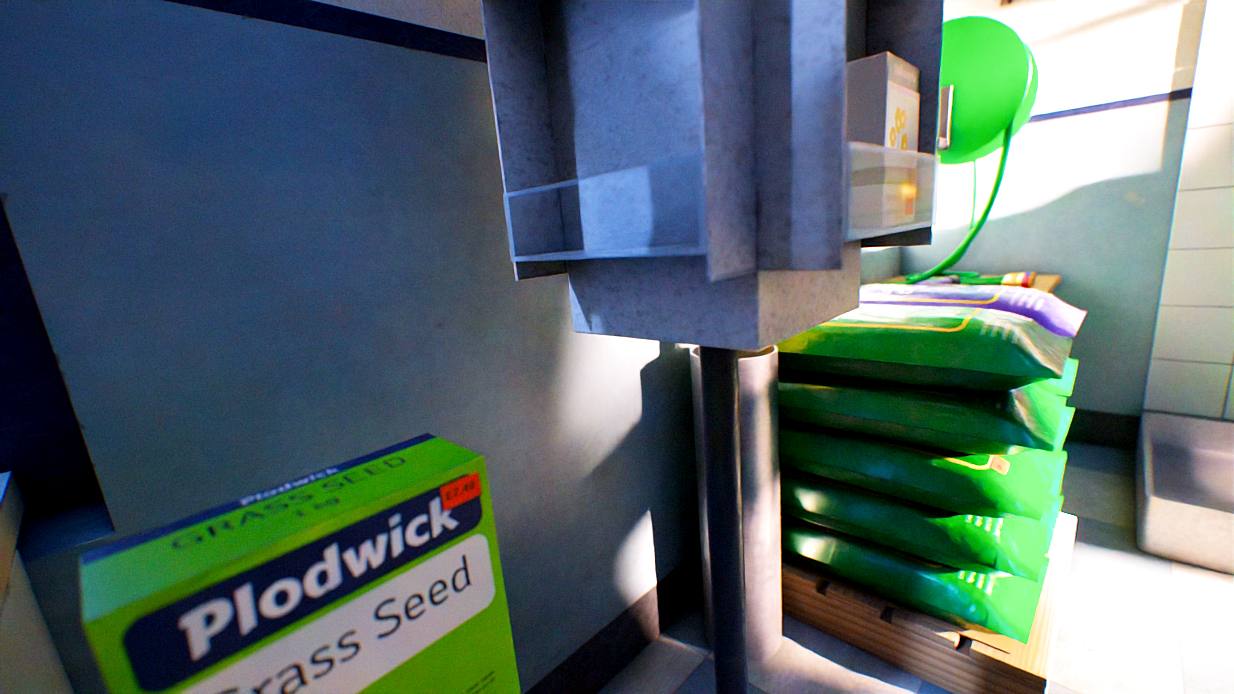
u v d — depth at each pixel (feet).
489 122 2.038
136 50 1.309
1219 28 4.053
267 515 0.842
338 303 1.708
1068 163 4.839
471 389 2.099
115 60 1.284
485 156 2.040
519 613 2.399
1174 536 3.455
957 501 2.481
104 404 1.331
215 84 1.427
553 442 2.444
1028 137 4.992
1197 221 4.353
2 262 1.396
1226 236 4.263
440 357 1.988
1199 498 3.926
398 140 1.794
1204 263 4.379
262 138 1.515
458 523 0.978
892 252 5.755
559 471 2.490
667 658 3.047
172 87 1.364
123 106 1.302
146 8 1.314
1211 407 4.537
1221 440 4.527
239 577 0.728
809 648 3.031
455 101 1.929
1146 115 4.435
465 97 1.956
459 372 2.053
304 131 1.590
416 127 1.834
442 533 0.955
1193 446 4.654
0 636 0.948
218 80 1.430
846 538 3.037
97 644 0.627
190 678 0.698
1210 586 3.236
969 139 4.161
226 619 0.721
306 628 0.799
